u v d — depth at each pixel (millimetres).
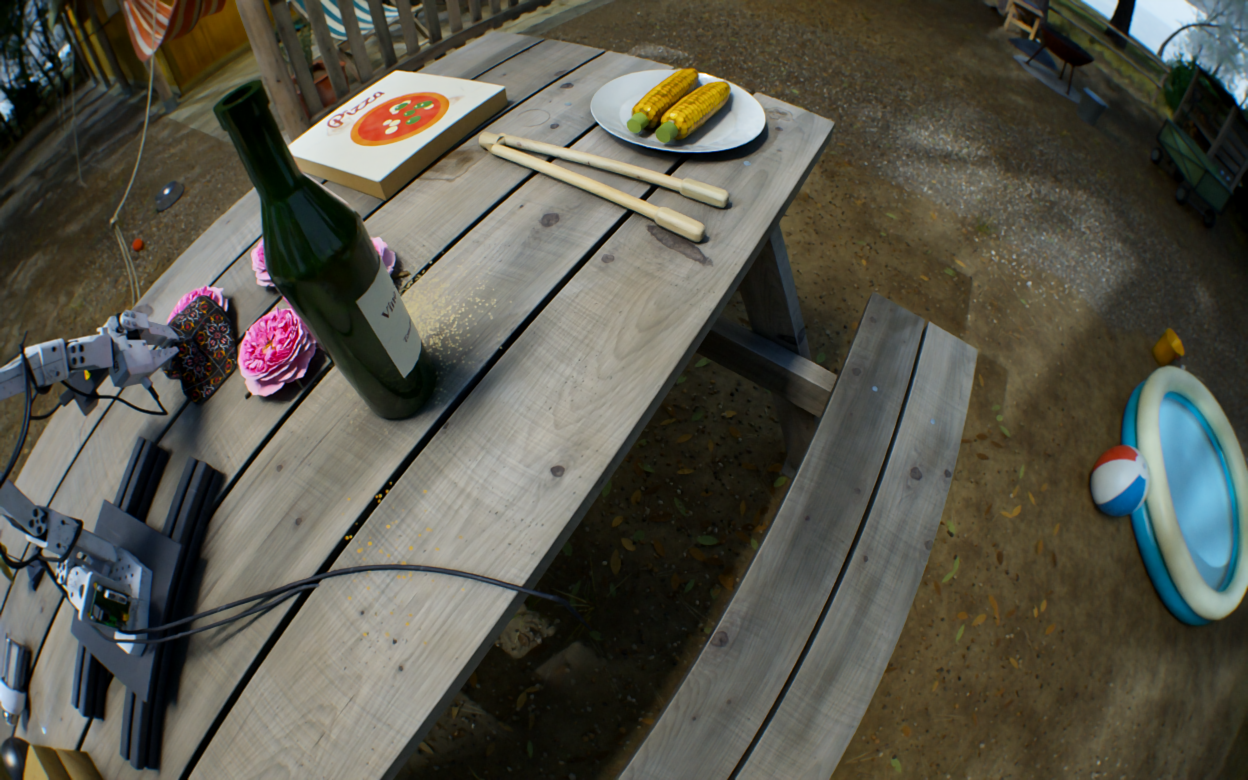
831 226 1627
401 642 329
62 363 238
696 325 477
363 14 2127
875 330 849
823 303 1447
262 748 269
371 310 319
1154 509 909
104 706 247
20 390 190
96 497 366
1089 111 2495
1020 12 4205
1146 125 3122
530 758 847
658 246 531
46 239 1964
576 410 431
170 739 252
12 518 179
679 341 467
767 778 496
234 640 314
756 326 883
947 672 896
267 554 357
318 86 1800
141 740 225
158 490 379
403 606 344
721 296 497
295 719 287
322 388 443
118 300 1538
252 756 263
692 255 524
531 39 847
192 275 536
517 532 377
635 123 611
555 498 392
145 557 308
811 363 860
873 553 647
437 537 374
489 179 597
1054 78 3057
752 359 892
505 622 364
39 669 238
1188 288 1636
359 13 2120
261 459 403
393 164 570
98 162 2455
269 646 324
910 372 803
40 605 282
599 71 756
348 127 634
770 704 549
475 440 417
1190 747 535
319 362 458
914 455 724
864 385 790
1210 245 1959
